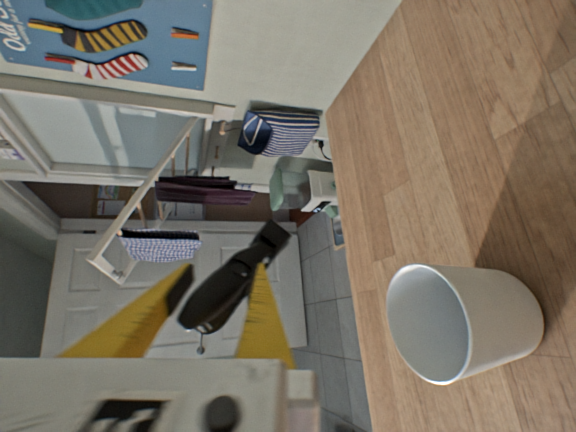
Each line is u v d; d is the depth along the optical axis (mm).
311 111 1267
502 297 172
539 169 186
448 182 249
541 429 181
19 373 58
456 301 228
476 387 221
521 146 196
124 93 1063
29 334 2899
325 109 1263
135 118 1197
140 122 1222
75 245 2440
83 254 2442
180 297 138
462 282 169
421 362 195
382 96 335
